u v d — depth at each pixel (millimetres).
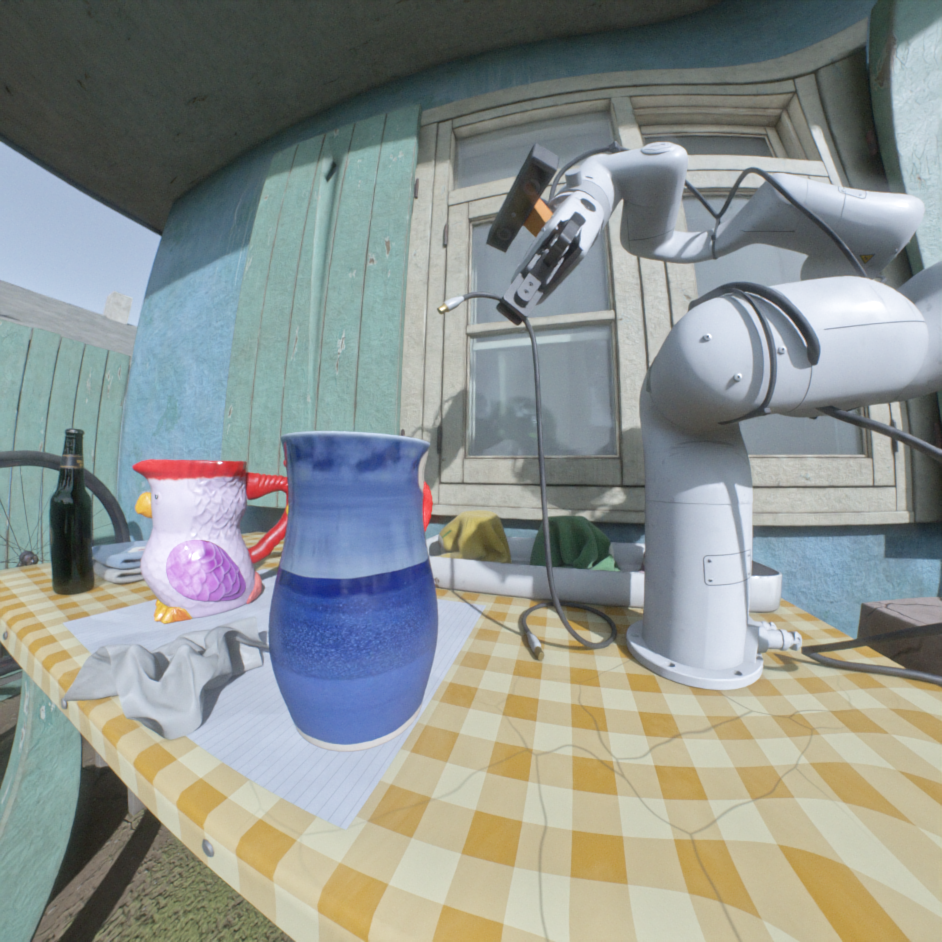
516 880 95
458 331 704
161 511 300
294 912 82
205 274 1065
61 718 314
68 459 308
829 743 135
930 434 412
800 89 497
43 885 309
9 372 734
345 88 890
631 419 590
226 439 771
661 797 130
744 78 530
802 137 518
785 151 585
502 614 374
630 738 176
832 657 223
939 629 138
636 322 597
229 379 783
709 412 203
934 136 387
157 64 674
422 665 188
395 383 673
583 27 672
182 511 306
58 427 915
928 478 410
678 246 370
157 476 302
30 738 290
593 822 121
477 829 121
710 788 129
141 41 638
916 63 403
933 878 85
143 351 1174
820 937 73
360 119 901
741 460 246
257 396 756
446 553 549
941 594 407
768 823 100
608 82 632
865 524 451
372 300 701
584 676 248
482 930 75
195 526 315
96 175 958
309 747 164
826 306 160
